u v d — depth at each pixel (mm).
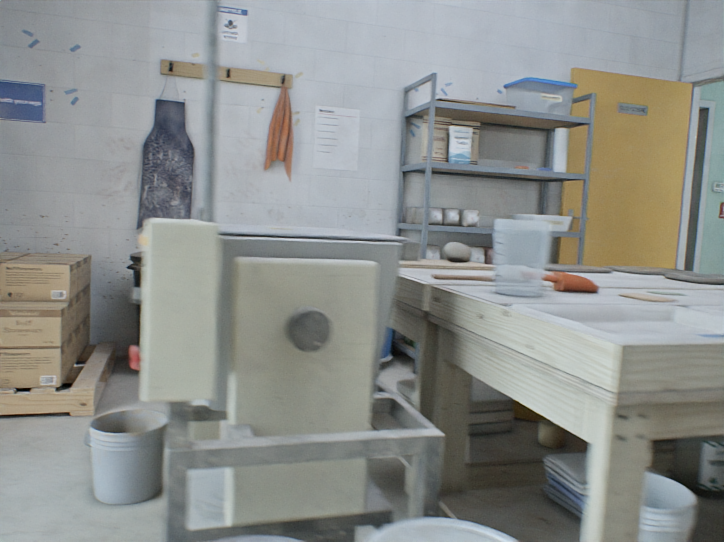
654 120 4579
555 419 1136
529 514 1568
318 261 1271
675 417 1086
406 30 4095
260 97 3865
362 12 3998
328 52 3960
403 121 4103
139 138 3684
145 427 2159
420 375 1770
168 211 3719
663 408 1076
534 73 4399
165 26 3665
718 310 1485
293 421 1284
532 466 1946
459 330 1486
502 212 4435
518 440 2099
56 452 2340
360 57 4024
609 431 999
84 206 3634
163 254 1029
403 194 4203
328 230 1671
